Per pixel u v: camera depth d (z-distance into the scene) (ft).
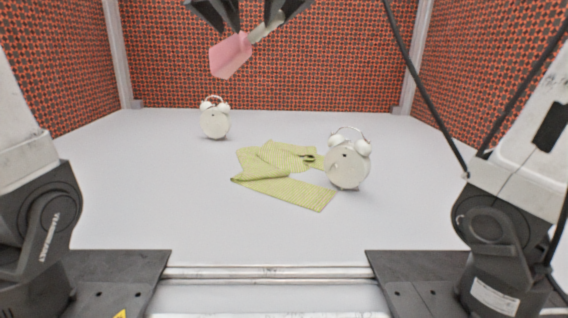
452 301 0.943
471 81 2.811
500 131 2.452
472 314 0.867
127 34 3.618
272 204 1.696
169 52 3.716
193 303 1.040
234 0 1.529
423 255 1.195
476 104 2.739
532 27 2.170
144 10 3.521
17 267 0.699
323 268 1.149
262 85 3.918
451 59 3.124
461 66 2.960
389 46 3.777
